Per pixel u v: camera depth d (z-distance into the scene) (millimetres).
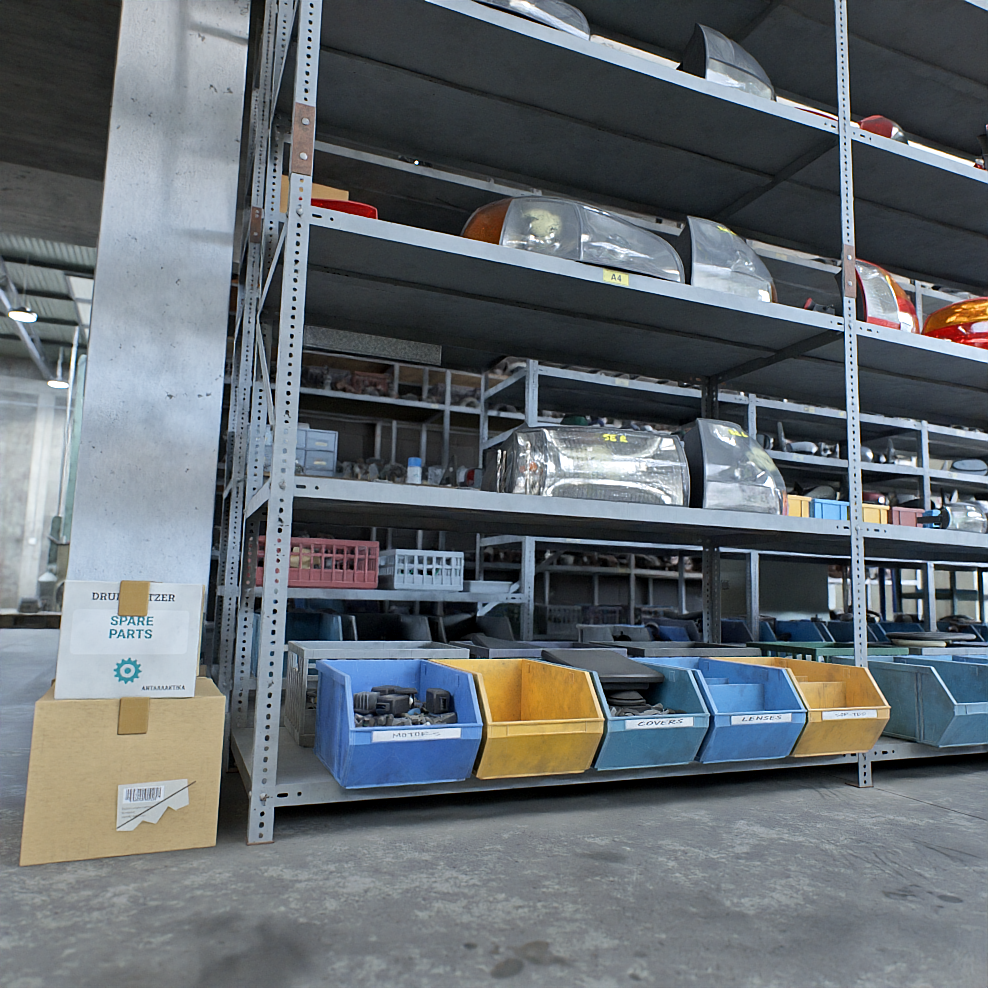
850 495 2029
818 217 2706
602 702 1582
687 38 2696
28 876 1210
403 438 7980
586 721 1536
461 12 1740
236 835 1437
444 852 1373
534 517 1994
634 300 2007
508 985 912
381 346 2240
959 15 2558
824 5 2531
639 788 1872
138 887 1177
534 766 1531
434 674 1703
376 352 2232
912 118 3106
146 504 3038
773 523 1924
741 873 1307
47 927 1033
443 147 2329
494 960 973
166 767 1350
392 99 2113
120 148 3144
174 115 3240
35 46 4884
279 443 1481
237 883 1204
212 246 3242
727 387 2693
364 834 1463
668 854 1394
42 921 1051
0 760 1988
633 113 2141
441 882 1230
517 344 2384
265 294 1951
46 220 6305
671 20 2614
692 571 6656
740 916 1129
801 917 1131
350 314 2163
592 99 2086
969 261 3020
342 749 1430
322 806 1644
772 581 5402
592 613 6651
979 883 1289
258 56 3499
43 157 6157
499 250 1712
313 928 1051
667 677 1783
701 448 1926
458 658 1950
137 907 1104
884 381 2655
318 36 1599
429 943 1015
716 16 2591
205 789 1374
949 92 2943
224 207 3278
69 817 1284
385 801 1696
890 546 2767
